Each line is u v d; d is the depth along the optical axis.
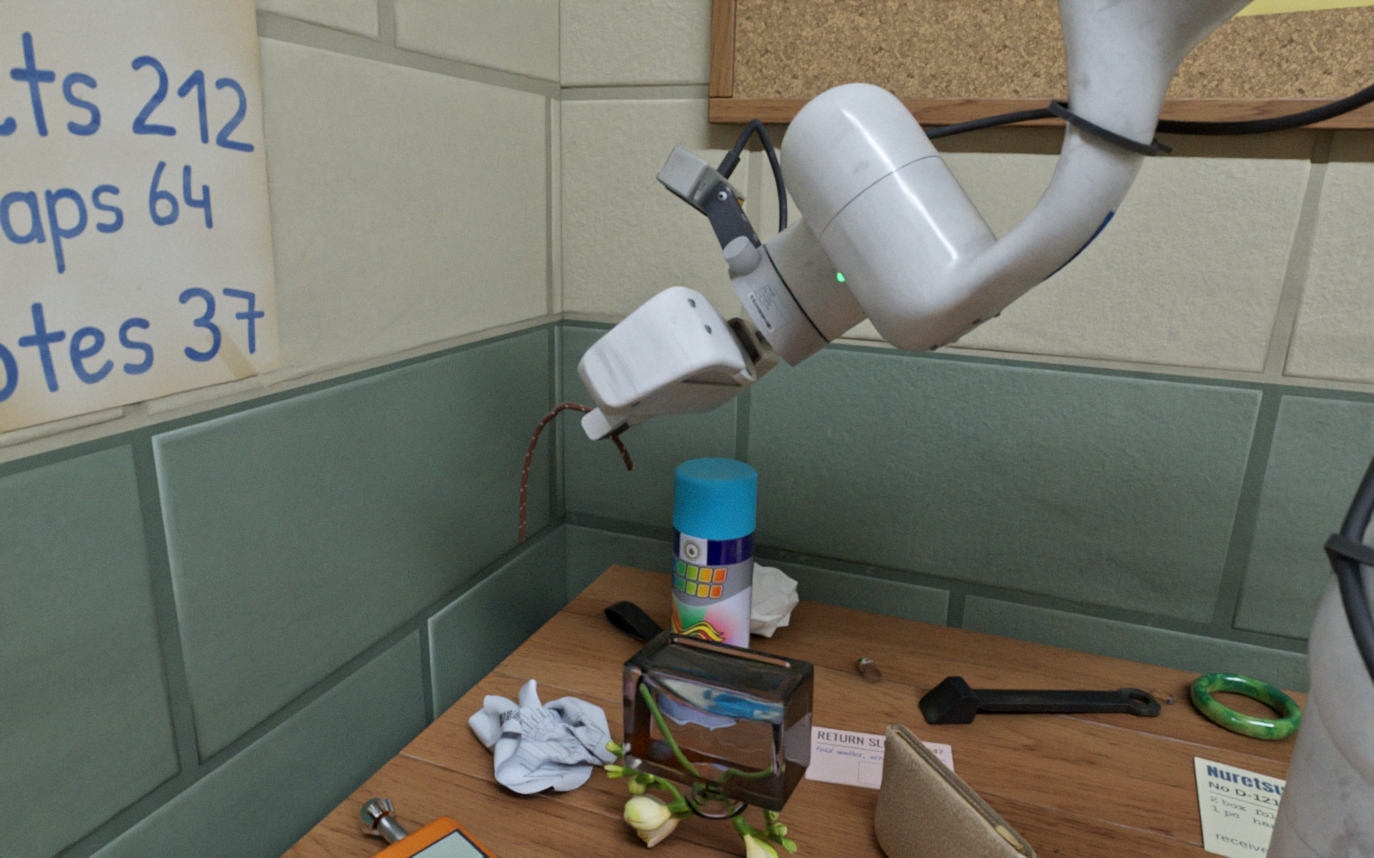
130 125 0.431
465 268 0.723
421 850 0.487
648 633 0.773
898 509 0.818
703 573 0.639
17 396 0.400
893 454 0.807
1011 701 0.676
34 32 0.384
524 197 0.796
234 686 0.542
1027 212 0.717
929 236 0.402
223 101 0.479
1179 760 0.633
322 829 0.537
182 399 0.484
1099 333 0.720
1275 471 0.700
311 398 0.576
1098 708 0.685
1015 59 0.680
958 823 0.453
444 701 0.767
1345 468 0.682
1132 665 0.762
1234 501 0.716
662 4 0.780
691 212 0.819
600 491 0.929
